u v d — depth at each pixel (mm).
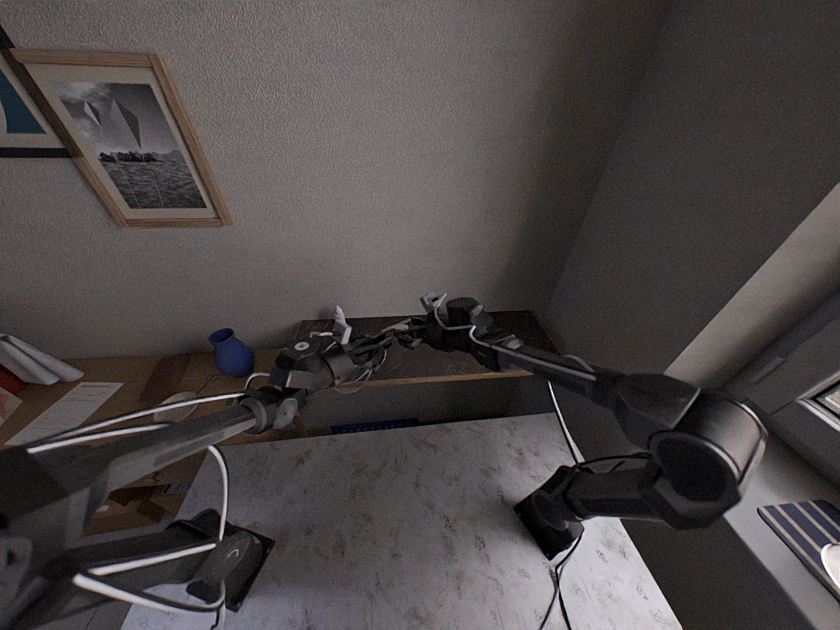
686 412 262
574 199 789
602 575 473
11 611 200
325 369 508
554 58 588
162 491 1120
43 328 888
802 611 370
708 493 235
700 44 506
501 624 426
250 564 451
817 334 495
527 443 658
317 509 542
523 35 560
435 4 521
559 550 474
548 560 487
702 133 509
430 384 1285
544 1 533
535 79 607
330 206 735
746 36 441
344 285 896
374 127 634
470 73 590
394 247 828
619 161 695
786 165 403
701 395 280
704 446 227
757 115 432
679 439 241
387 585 458
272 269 835
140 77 538
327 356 518
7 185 636
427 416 1463
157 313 894
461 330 520
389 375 778
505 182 740
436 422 1409
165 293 851
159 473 772
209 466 602
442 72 584
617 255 714
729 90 466
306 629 418
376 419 1432
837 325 472
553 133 677
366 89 590
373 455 628
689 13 522
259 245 784
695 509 256
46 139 584
